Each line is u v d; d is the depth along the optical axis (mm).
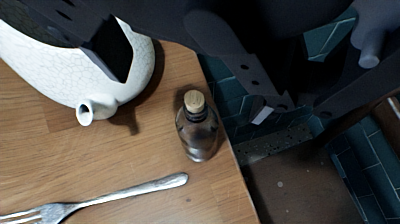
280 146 1103
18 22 244
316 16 50
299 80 96
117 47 115
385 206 837
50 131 251
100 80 209
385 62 58
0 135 244
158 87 278
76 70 197
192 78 287
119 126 261
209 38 53
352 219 572
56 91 212
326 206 573
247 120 853
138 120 265
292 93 92
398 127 405
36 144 246
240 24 50
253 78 72
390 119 414
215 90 596
